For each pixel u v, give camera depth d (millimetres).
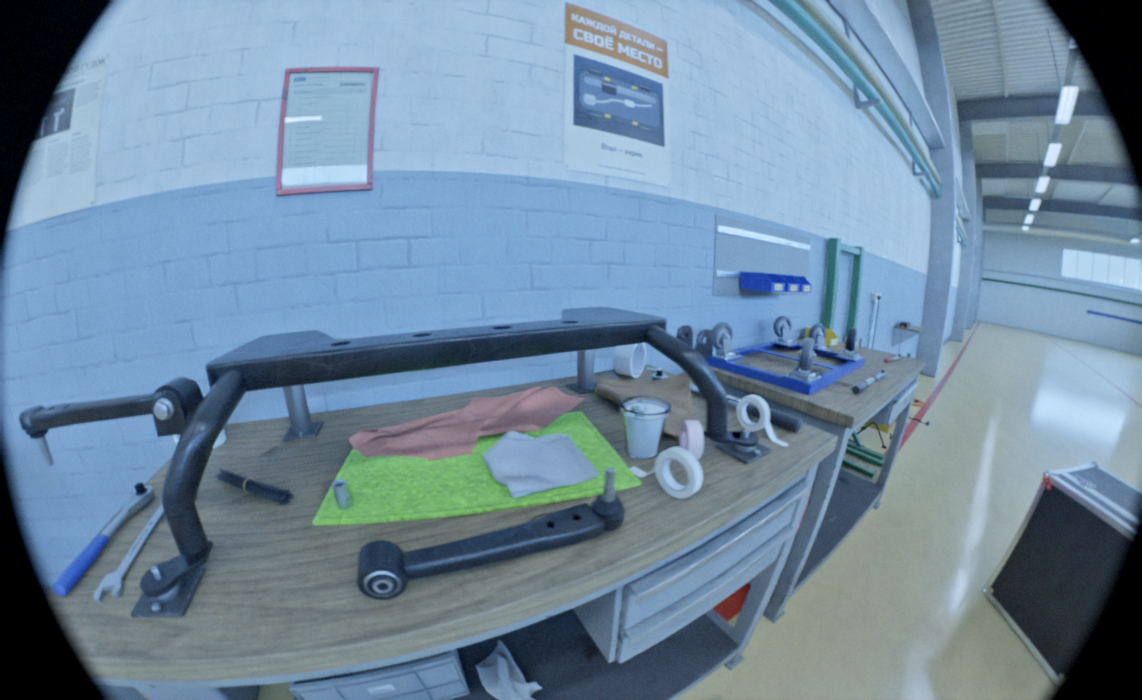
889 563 1077
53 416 158
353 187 685
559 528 384
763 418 649
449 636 275
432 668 586
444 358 485
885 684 602
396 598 291
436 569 315
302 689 447
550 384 992
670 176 1109
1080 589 336
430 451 591
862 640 784
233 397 320
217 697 398
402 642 251
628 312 764
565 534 375
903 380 1003
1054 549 489
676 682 699
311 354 394
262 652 188
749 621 763
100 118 297
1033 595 509
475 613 287
